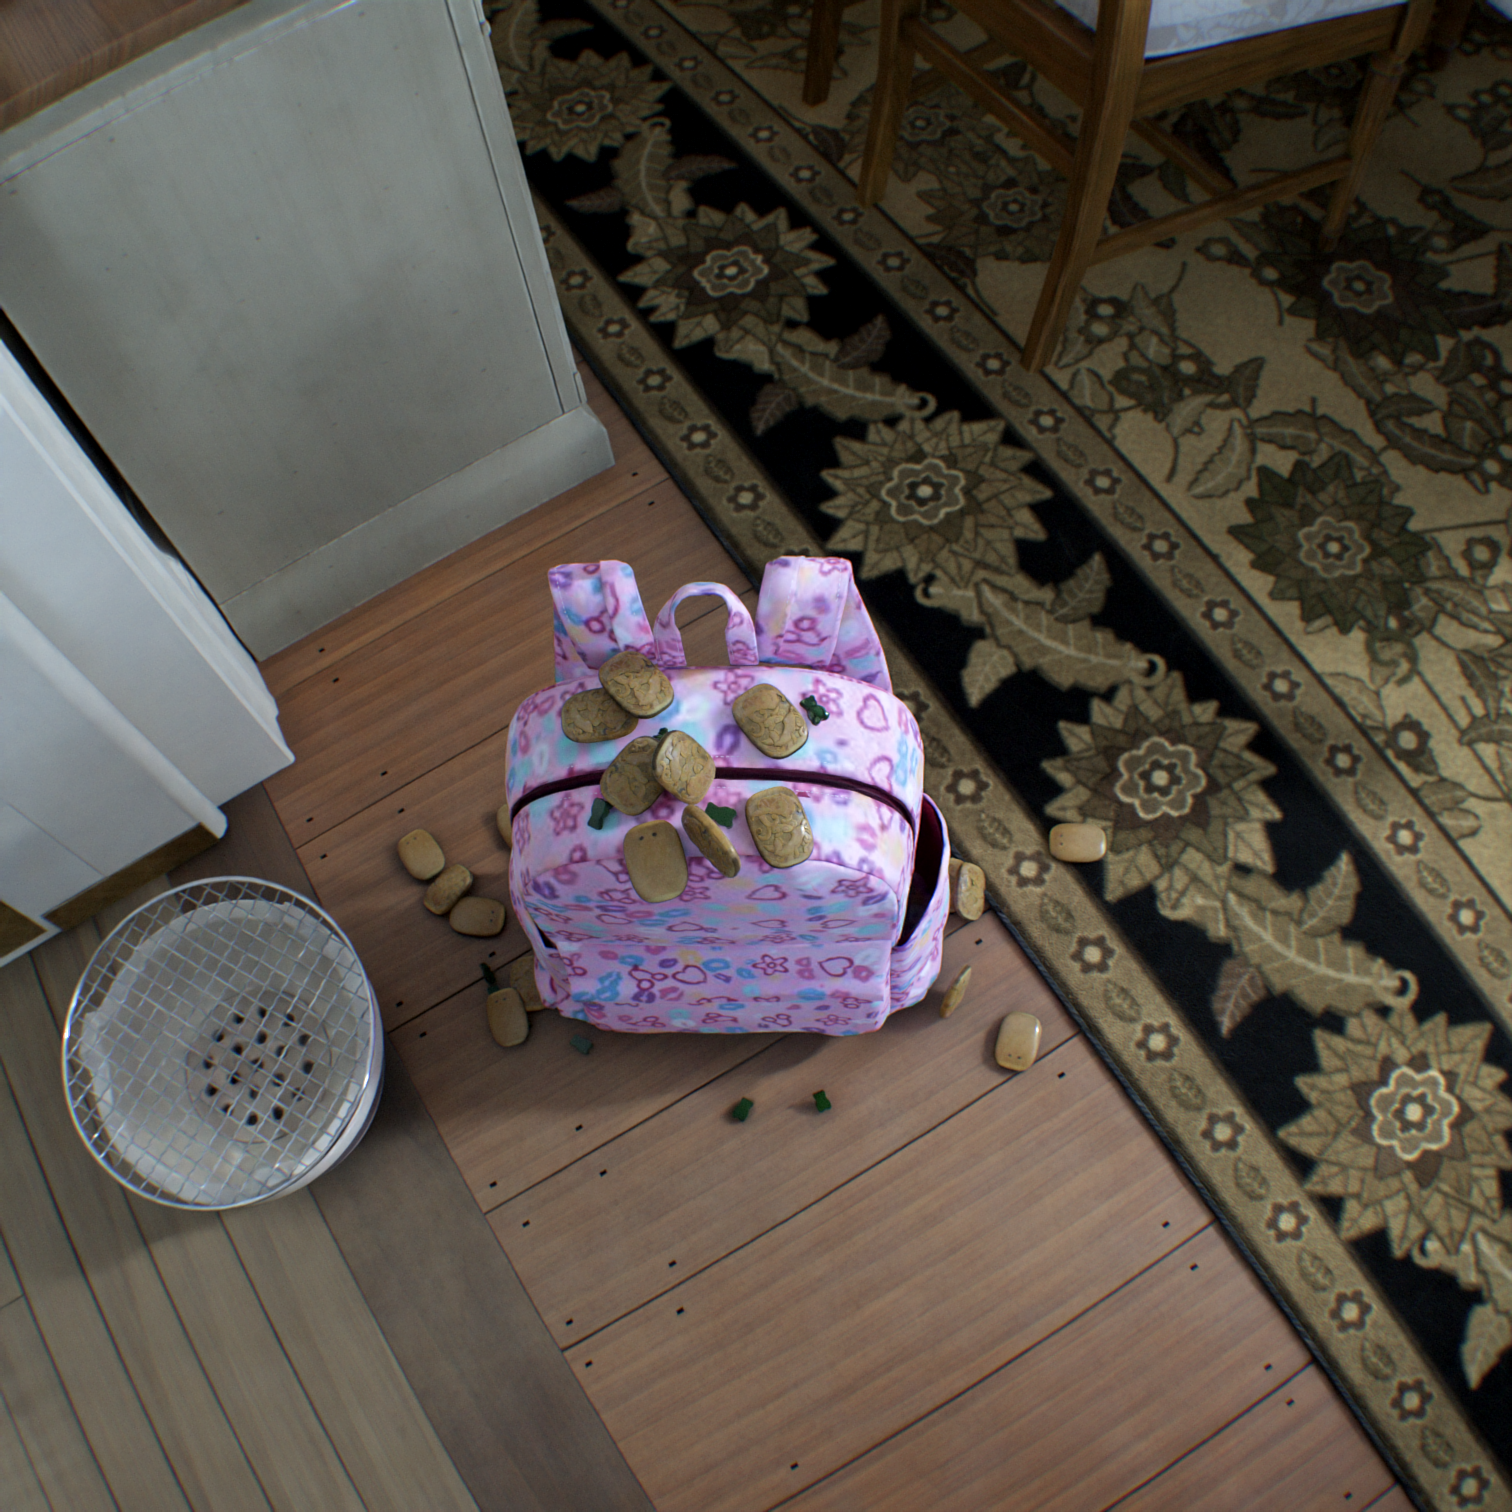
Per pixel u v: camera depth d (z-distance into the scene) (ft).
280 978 4.200
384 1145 4.258
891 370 5.288
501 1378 3.937
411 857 4.602
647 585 5.008
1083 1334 3.854
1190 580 4.810
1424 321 5.232
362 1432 3.891
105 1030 3.859
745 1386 3.879
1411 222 5.467
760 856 3.111
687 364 5.379
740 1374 3.895
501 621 4.998
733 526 5.046
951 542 4.946
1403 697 4.557
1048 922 4.353
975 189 5.677
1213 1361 3.780
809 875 3.157
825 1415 3.826
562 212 5.807
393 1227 4.149
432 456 4.731
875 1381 3.855
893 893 3.322
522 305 4.372
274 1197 3.746
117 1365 4.011
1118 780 4.527
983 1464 3.726
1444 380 5.101
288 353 3.994
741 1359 3.913
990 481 5.041
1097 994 4.245
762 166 5.827
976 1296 3.931
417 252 3.951
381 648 4.997
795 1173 4.129
